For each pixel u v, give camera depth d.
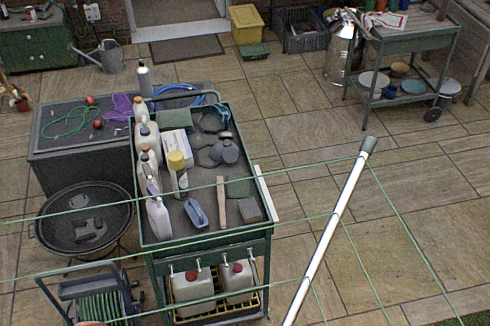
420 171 3.358
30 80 4.238
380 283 2.710
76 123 2.890
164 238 1.828
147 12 5.163
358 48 3.858
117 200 2.817
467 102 3.864
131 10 4.676
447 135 3.635
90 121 2.903
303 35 4.385
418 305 2.608
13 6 4.184
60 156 2.724
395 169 3.375
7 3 4.154
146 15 5.113
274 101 3.972
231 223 1.918
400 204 3.138
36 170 2.759
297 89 4.093
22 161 3.477
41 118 2.930
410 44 3.213
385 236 2.950
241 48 4.442
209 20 5.016
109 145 2.768
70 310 2.610
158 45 4.622
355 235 2.956
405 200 3.162
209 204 1.992
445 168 3.377
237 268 2.209
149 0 5.375
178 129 2.249
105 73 4.306
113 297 2.156
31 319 2.574
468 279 2.723
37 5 4.209
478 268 2.775
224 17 5.060
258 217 1.895
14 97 3.778
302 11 4.852
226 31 4.844
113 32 4.572
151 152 1.999
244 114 3.848
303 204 3.147
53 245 2.589
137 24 4.969
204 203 1.997
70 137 2.796
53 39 4.103
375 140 0.933
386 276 2.743
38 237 2.551
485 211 3.086
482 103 3.920
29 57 4.165
